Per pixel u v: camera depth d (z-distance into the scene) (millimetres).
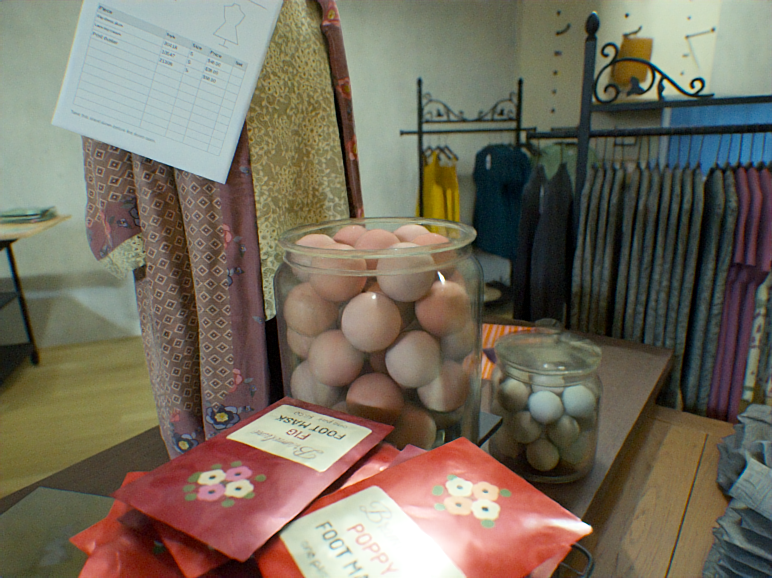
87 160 717
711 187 1456
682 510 878
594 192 1444
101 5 623
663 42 4076
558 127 4011
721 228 1393
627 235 1432
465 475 407
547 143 4021
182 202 706
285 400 548
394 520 361
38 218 2722
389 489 392
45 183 3194
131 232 693
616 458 870
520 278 1580
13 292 3009
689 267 1358
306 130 783
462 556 330
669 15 4028
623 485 945
